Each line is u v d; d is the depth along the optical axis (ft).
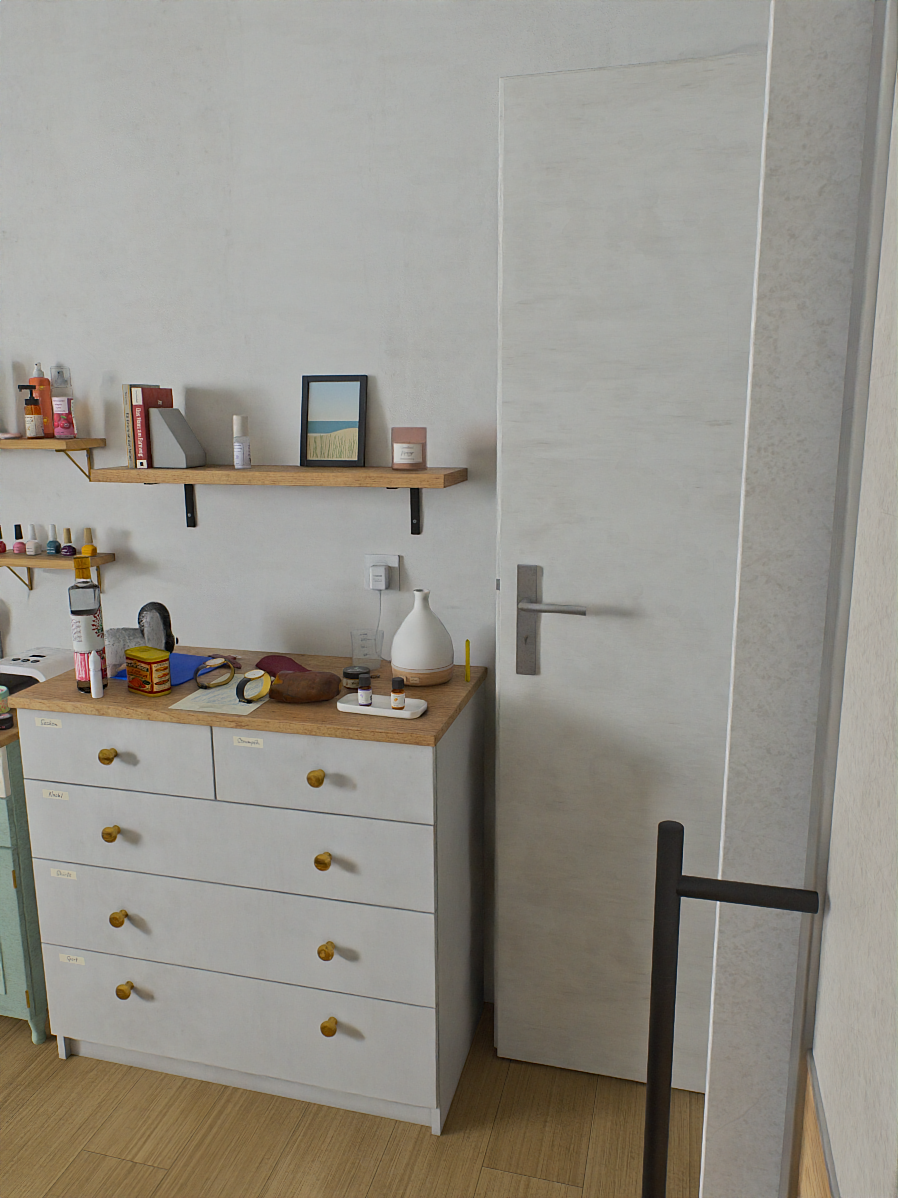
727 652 5.603
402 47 5.983
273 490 6.844
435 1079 5.764
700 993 6.094
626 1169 5.649
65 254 6.901
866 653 1.162
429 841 5.439
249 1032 6.070
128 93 6.524
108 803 5.996
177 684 6.189
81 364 7.051
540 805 6.123
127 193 6.676
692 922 6.009
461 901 6.212
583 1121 6.030
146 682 5.936
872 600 1.141
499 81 5.374
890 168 1.155
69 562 6.933
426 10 5.900
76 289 6.935
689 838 5.901
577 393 5.528
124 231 6.741
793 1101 1.490
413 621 6.133
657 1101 1.457
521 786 6.131
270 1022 6.009
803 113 1.284
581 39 5.699
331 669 6.557
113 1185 5.555
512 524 5.792
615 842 6.037
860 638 1.204
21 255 6.998
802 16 1.261
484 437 6.353
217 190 6.497
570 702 5.926
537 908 6.280
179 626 7.289
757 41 5.456
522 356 5.568
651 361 5.382
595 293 5.387
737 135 5.032
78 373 7.073
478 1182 5.561
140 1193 5.497
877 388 1.171
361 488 6.661
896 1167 0.912
